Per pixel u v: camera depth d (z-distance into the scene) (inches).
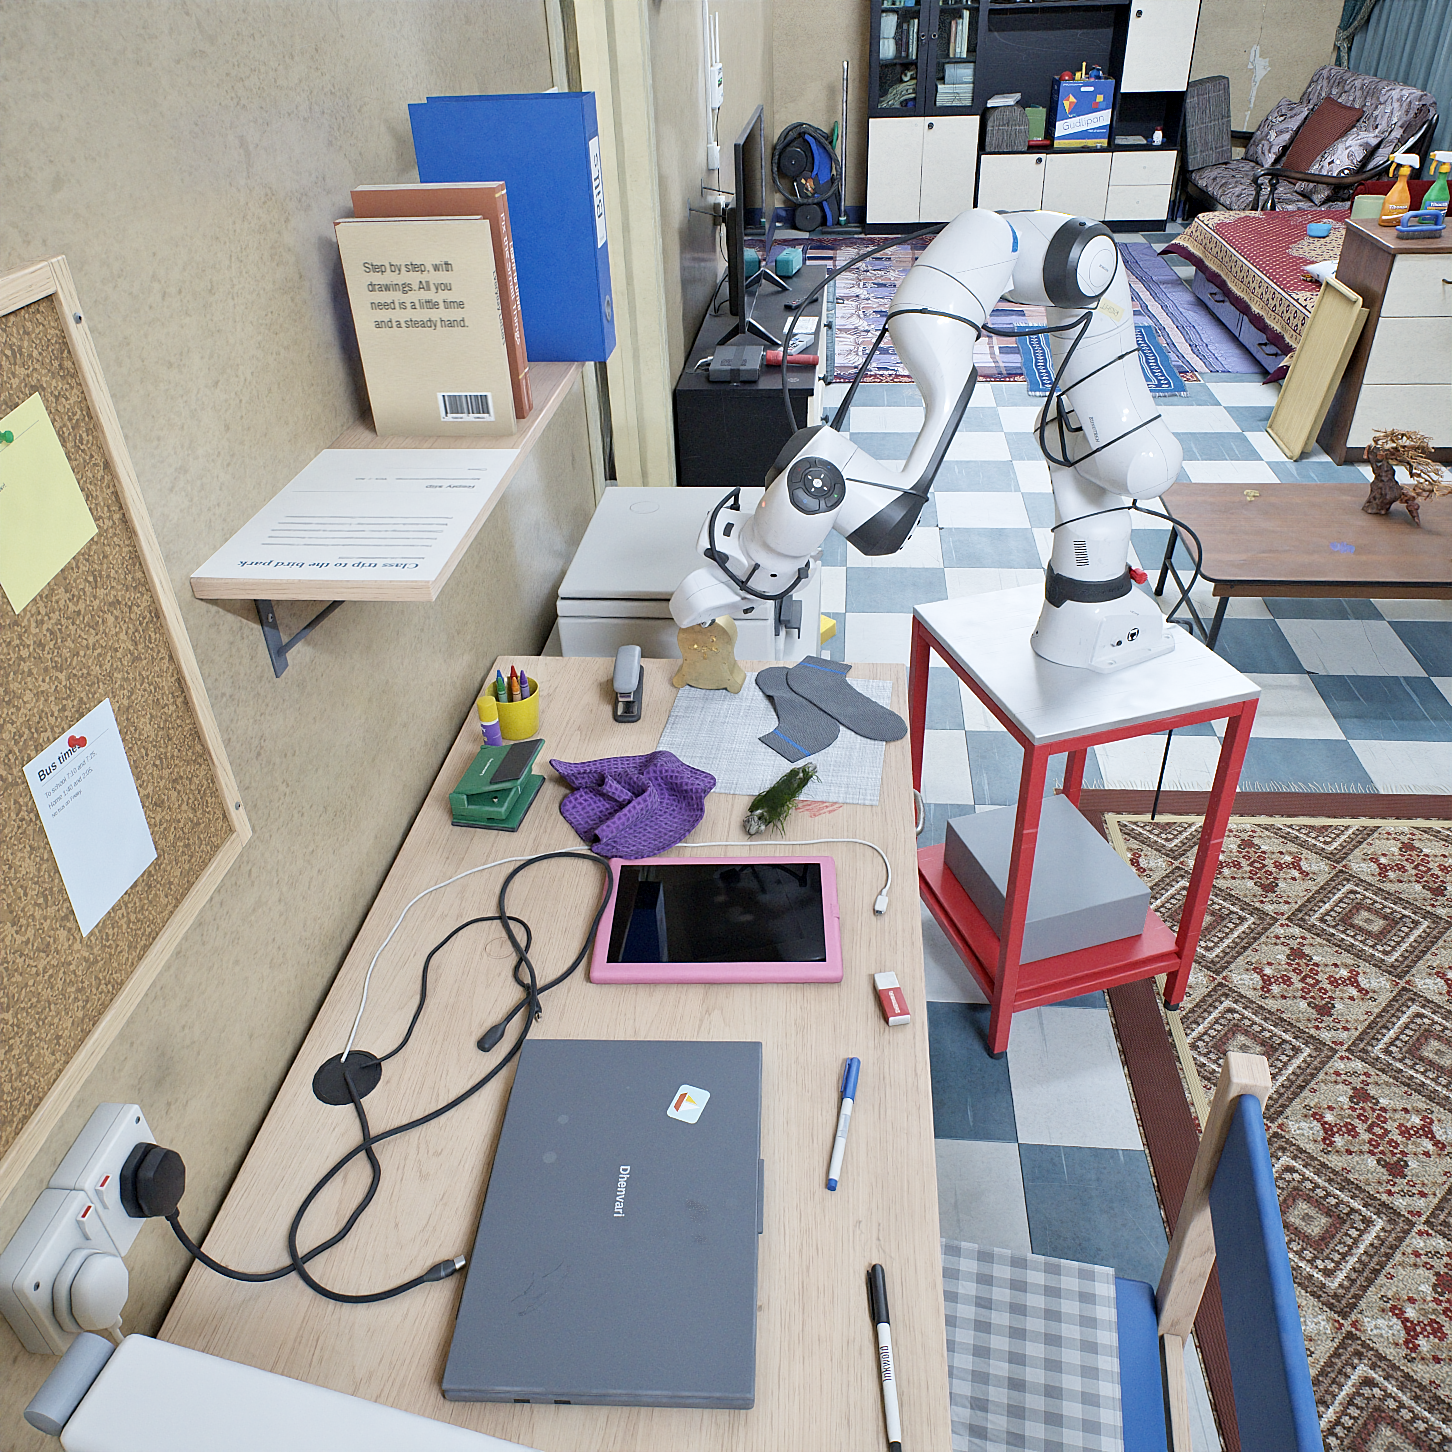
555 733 63.76
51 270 30.77
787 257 183.13
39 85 31.11
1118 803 104.09
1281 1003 84.34
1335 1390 62.05
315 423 47.75
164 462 37.27
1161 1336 48.38
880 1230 38.64
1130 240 288.91
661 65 129.47
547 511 84.97
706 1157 40.06
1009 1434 44.30
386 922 51.80
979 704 118.51
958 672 74.56
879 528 54.81
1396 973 86.31
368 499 43.94
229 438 41.14
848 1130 41.92
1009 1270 49.73
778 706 64.33
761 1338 35.80
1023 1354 46.78
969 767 109.87
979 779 108.07
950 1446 33.05
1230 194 263.47
